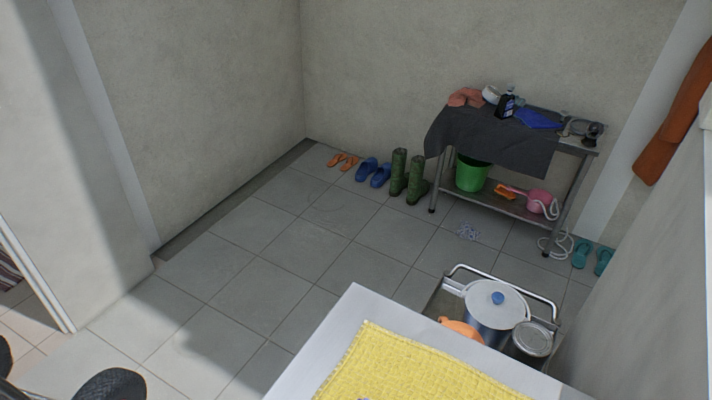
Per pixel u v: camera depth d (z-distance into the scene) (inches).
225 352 82.57
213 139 104.14
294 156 132.79
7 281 92.23
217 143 105.79
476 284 50.58
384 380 24.82
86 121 71.18
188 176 101.42
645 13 79.35
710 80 75.54
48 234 72.50
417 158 111.94
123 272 88.88
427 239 107.43
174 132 93.36
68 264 77.61
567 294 96.54
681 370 20.38
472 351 26.53
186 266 97.77
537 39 90.37
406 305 92.39
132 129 84.39
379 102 118.29
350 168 128.10
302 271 98.10
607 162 97.07
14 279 92.68
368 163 124.05
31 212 68.86
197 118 97.51
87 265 81.01
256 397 76.46
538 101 97.15
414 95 111.77
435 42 101.39
